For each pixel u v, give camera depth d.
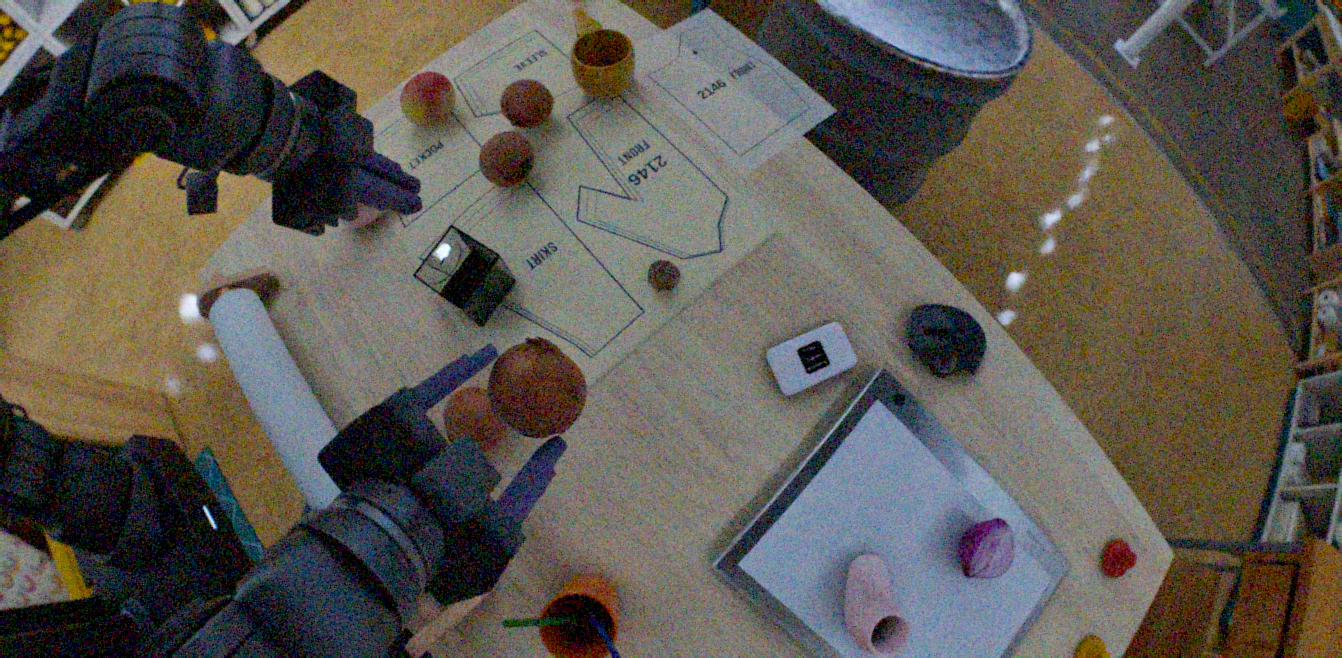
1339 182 1.819
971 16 0.890
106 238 1.493
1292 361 1.740
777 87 0.710
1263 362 1.710
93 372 1.344
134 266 1.472
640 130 0.675
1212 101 2.224
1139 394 1.598
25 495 0.252
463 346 0.587
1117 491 0.589
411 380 0.573
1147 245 1.789
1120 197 1.840
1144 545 0.569
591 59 0.667
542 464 0.331
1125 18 2.306
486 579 0.229
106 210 1.527
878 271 0.644
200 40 0.168
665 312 0.612
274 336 0.511
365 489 0.201
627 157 0.662
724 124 0.686
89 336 1.378
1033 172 1.812
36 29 0.766
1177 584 0.957
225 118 0.191
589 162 0.657
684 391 0.590
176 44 0.149
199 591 0.408
